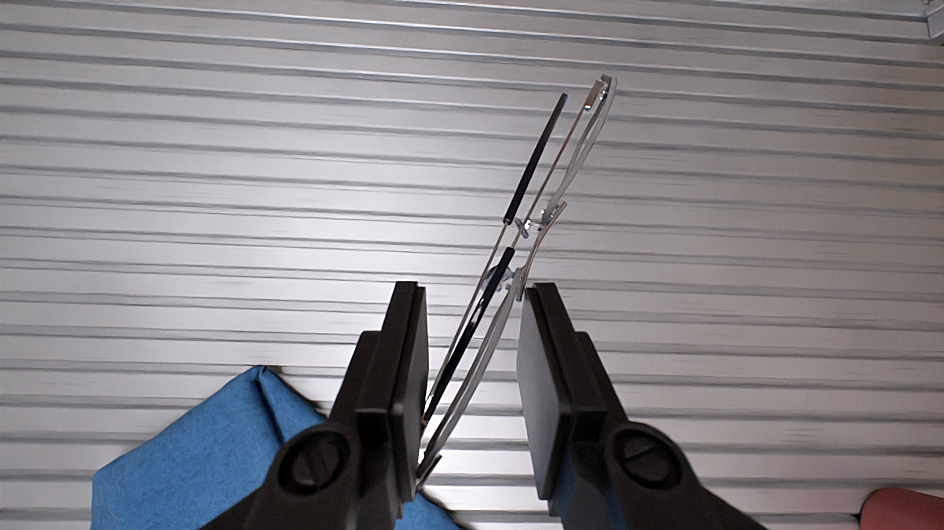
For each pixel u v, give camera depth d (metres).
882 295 0.387
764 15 0.418
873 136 0.416
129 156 0.354
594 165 0.380
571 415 0.057
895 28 0.426
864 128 0.403
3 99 0.356
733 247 0.374
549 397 0.063
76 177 0.348
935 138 0.417
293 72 0.384
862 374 0.361
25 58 0.375
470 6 0.402
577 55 0.397
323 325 0.340
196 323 0.334
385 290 0.348
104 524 0.281
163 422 0.320
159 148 0.369
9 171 0.357
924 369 0.365
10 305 0.328
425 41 0.390
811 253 0.377
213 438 0.301
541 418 0.069
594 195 0.379
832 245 0.380
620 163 0.381
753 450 0.350
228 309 0.337
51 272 0.334
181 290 0.338
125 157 0.354
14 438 0.320
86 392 0.320
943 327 0.386
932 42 0.432
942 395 0.362
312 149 0.365
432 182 0.367
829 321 0.380
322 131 0.381
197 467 0.295
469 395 0.074
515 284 0.083
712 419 0.347
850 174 0.394
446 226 0.361
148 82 0.366
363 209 0.359
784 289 0.383
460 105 0.382
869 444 0.351
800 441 0.348
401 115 0.376
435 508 0.313
